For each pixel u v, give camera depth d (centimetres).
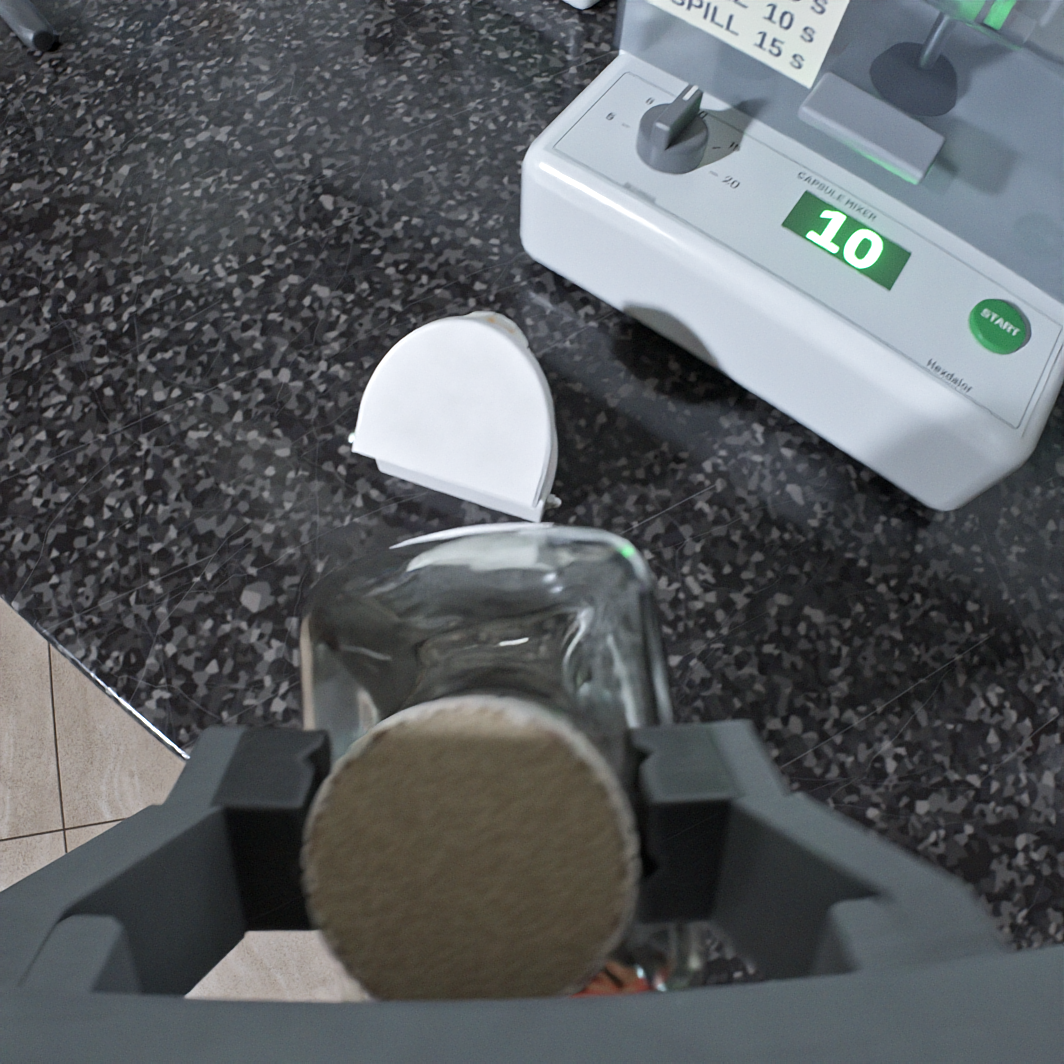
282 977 103.2
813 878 7.3
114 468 32.4
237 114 38.7
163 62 39.9
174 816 7.6
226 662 30.1
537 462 27.1
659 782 8.5
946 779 29.5
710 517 32.6
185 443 32.8
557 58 40.5
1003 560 32.4
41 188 37.0
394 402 27.2
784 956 7.8
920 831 28.8
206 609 30.7
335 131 38.4
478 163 38.0
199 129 38.3
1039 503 33.3
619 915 7.4
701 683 30.4
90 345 34.2
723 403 34.2
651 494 32.8
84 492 32.0
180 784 8.1
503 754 7.8
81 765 111.0
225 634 30.4
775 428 33.9
